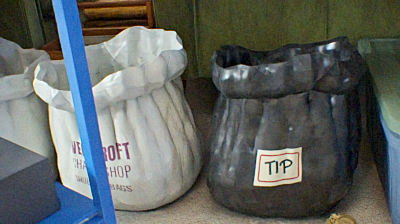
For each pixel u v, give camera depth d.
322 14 1.431
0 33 1.638
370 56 1.202
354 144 1.025
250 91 0.910
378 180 1.197
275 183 0.994
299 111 0.947
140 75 1.000
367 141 1.393
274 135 0.964
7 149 0.786
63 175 1.156
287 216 1.061
